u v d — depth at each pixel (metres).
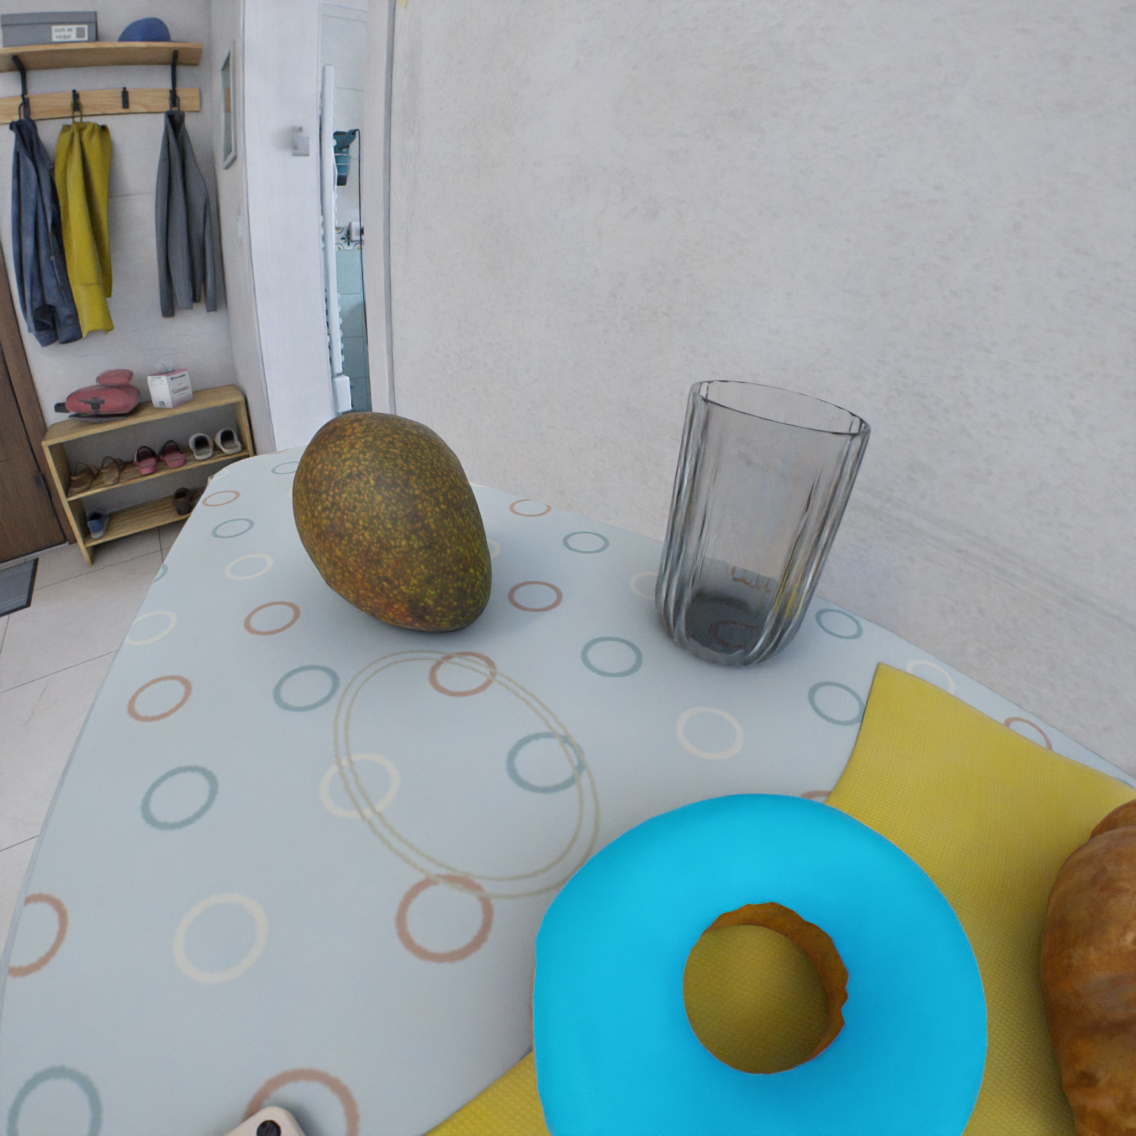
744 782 0.160
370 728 0.166
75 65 0.974
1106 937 0.077
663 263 0.314
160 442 1.851
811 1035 0.095
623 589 0.249
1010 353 0.188
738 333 0.294
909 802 0.152
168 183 1.339
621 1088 0.066
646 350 0.351
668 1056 0.071
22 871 0.718
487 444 0.547
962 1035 0.065
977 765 0.165
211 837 0.124
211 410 1.942
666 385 0.349
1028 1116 0.071
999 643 0.230
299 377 1.482
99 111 1.110
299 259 1.303
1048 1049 0.082
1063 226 0.151
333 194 1.347
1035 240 0.162
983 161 0.164
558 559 0.267
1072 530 0.189
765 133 0.231
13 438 1.431
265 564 0.241
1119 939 0.074
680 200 0.287
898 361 0.230
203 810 0.130
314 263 1.337
